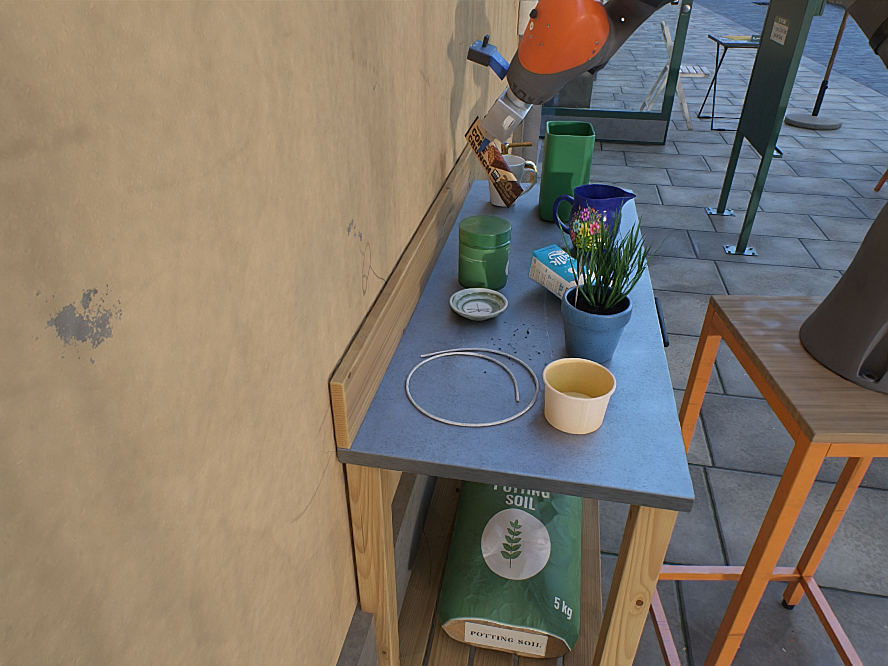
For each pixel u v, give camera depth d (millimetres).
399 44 858
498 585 1081
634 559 772
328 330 695
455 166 1394
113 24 321
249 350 511
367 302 837
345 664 874
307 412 658
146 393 381
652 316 1028
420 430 784
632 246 844
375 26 746
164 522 415
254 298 510
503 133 1177
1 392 278
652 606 1383
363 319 827
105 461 351
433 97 1115
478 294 1059
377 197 831
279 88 514
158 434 398
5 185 268
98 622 360
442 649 1104
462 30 1334
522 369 897
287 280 571
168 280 391
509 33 2327
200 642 481
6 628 294
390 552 897
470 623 1059
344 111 672
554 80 1074
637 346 950
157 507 406
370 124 767
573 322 874
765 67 3169
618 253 797
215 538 487
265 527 581
